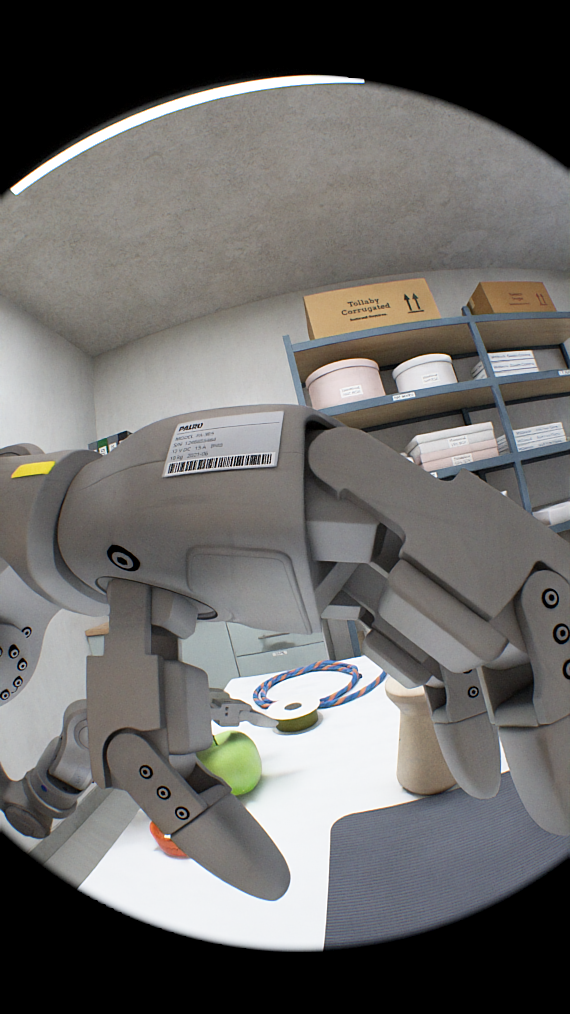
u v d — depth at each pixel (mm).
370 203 1597
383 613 76
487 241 1953
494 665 68
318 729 490
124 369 2485
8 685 99
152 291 2004
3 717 1084
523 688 68
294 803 325
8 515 89
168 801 68
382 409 1966
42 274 1451
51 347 1972
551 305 1776
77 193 1024
